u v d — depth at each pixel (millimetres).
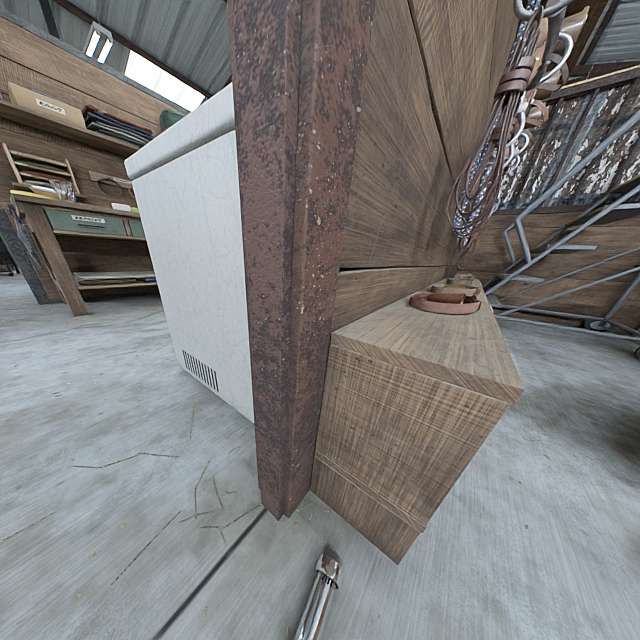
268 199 151
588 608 282
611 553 339
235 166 285
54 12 2181
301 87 126
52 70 1232
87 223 1197
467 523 367
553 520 379
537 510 393
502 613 274
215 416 573
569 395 760
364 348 227
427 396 201
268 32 115
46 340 956
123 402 605
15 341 930
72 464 428
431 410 203
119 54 2593
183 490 393
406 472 245
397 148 233
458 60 288
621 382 870
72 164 1396
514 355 1078
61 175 1339
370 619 264
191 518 353
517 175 1689
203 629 250
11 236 1304
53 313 1320
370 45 149
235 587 283
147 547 316
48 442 472
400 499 265
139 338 1031
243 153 152
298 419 255
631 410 696
